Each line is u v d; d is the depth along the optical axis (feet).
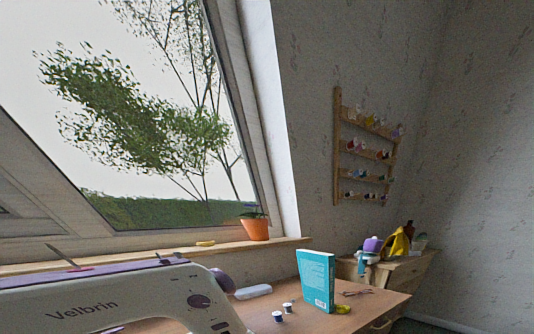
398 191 3.553
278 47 1.433
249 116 1.813
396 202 3.722
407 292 4.154
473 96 2.451
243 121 1.831
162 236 1.898
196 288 0.971
